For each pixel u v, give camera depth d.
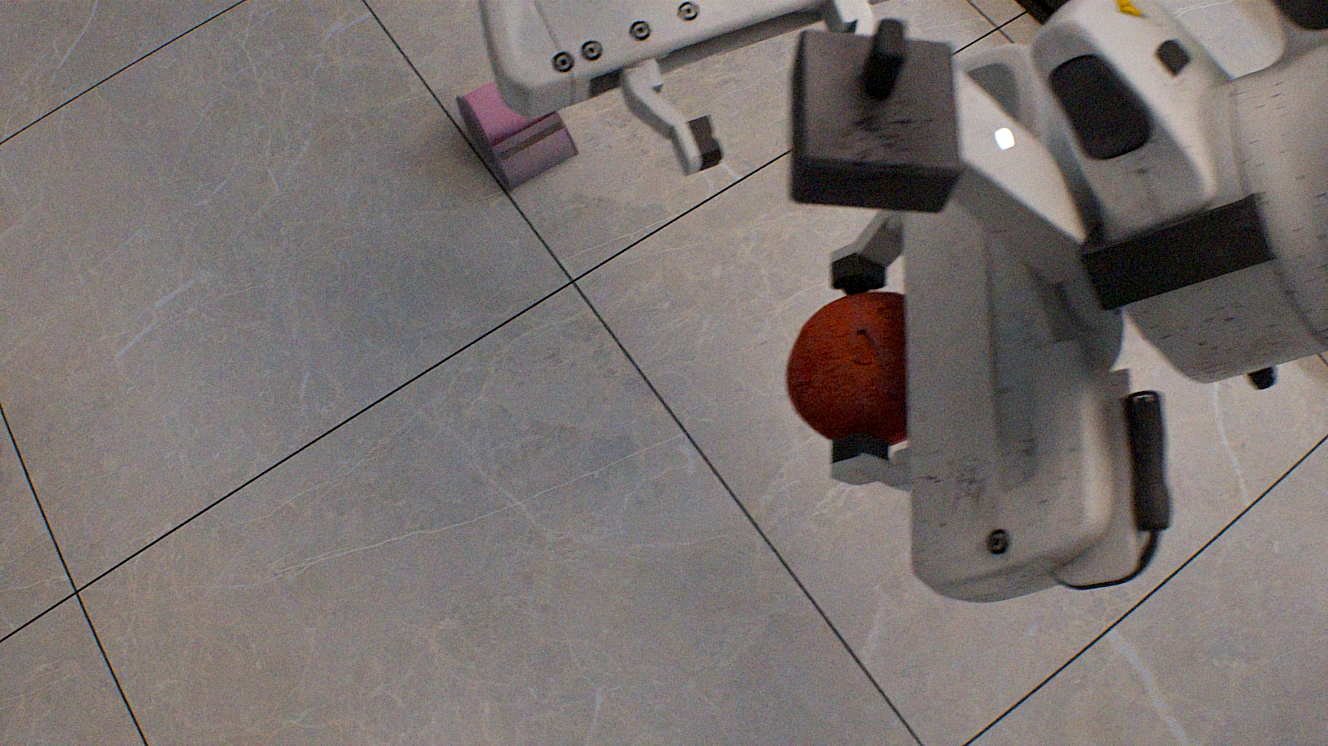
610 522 0.722
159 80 0.892
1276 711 0.651
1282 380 0.744
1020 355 0.384
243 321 0.792
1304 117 0.295
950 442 0.394
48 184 0.853
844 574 0.702
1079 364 0.362
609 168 0.835
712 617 0.694
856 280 0.473
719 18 0.456
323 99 0.874
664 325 0.779
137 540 0.725
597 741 0.664
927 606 0.691
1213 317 0.321
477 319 0.786
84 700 0.680
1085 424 0.355
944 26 0.883
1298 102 0.299
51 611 0.706
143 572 0.716
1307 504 0.706
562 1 0.450
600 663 0.684
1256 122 0.304
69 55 0.910
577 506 0.727
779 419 0.747
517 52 0.444
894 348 0.454
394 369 0.772
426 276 0.802
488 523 0.724
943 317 0.412
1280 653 0.666
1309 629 0.671
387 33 0.900
